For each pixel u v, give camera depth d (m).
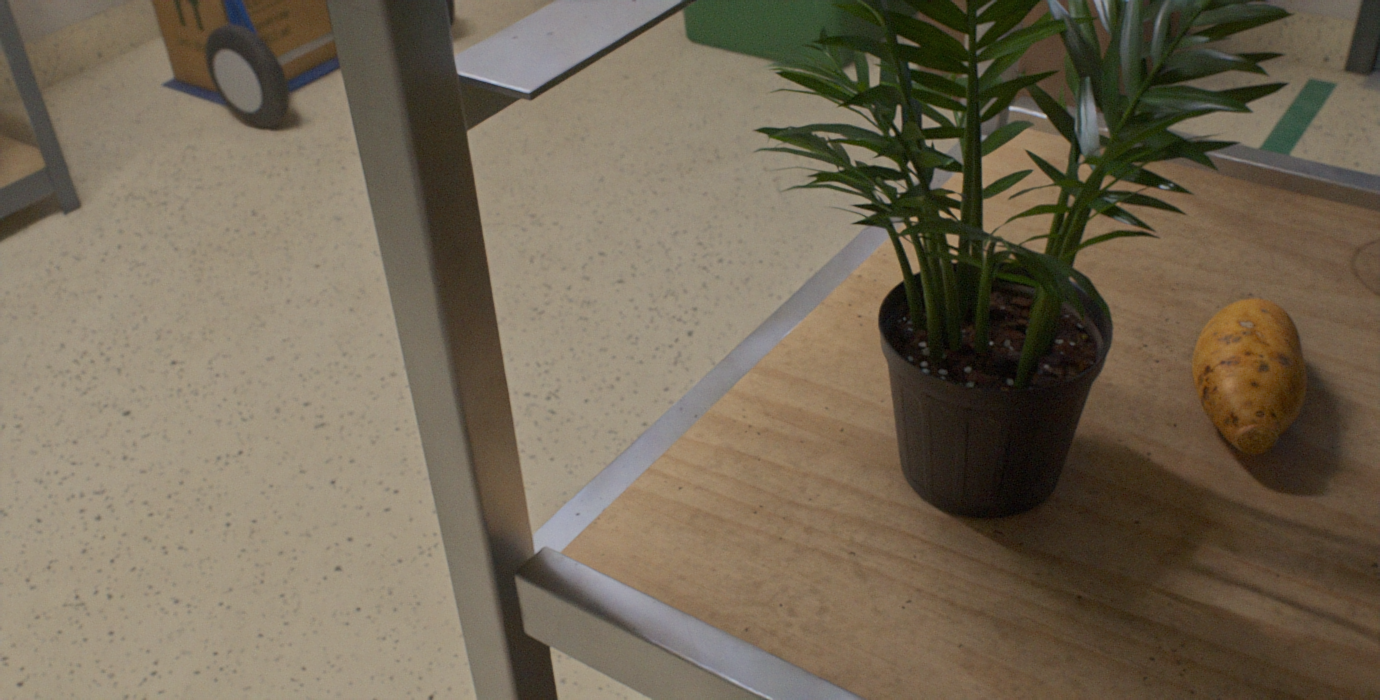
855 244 0.856
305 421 1.866
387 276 0.531
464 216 0.516
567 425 1.830
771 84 2.645
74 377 1.977
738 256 2.150
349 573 1.626
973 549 0.623
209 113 2.668
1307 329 0.746
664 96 2.627
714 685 0.560
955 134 0.598
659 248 2.181
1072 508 0.642
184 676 1.509
